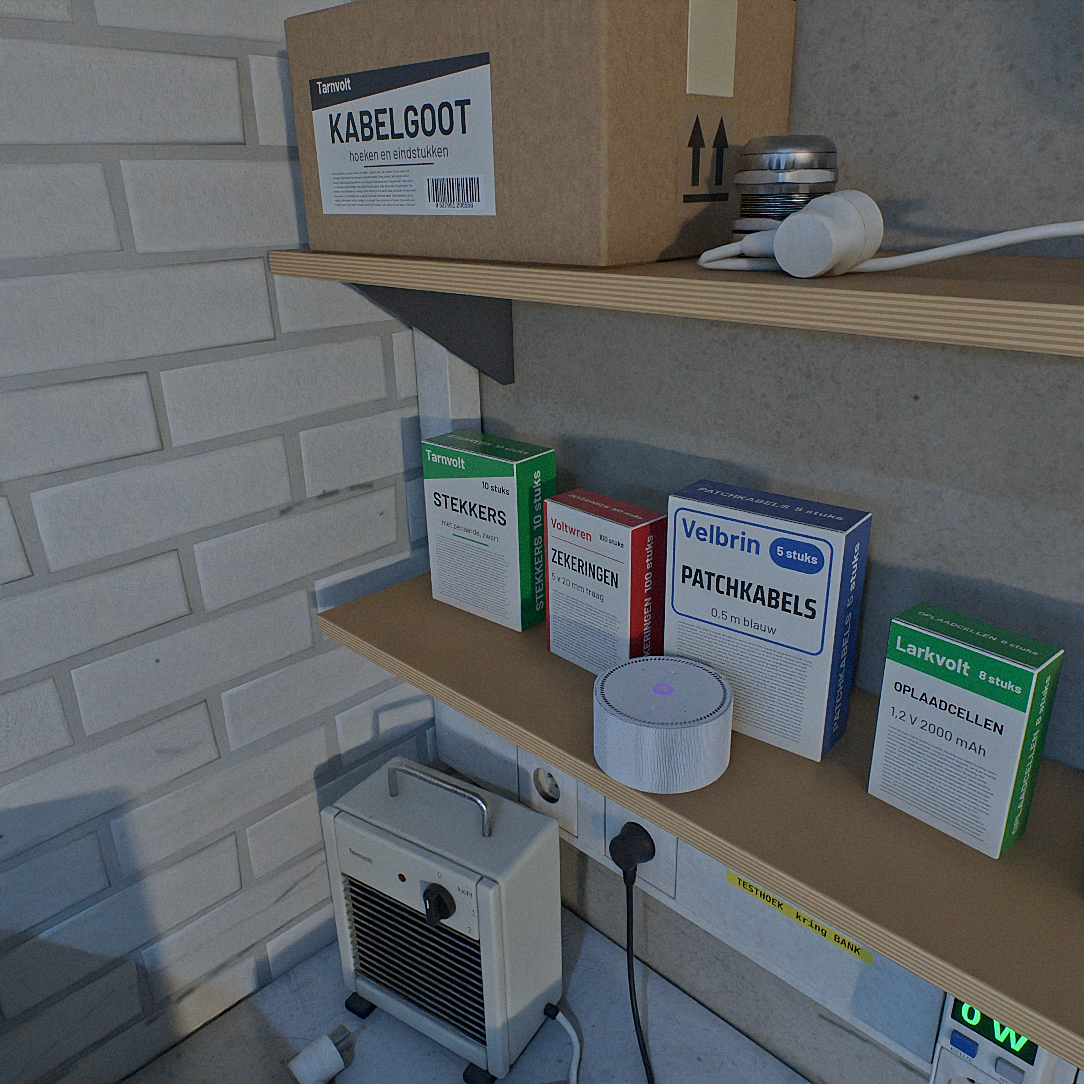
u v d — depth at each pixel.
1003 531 0.567
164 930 0.835
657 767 0.549
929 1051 0.655
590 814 0.863
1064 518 0.539
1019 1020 0.412
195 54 0.668
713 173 0.530
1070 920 0.455
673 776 0.550
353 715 0.935
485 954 0.766
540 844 0.793
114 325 0.671
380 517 0.897
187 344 0.714
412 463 0.910
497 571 0.754
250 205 0.724
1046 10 0.475
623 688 0.581
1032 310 0.326
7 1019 0.748
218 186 0.702
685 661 0.612
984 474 0.565
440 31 0.508
